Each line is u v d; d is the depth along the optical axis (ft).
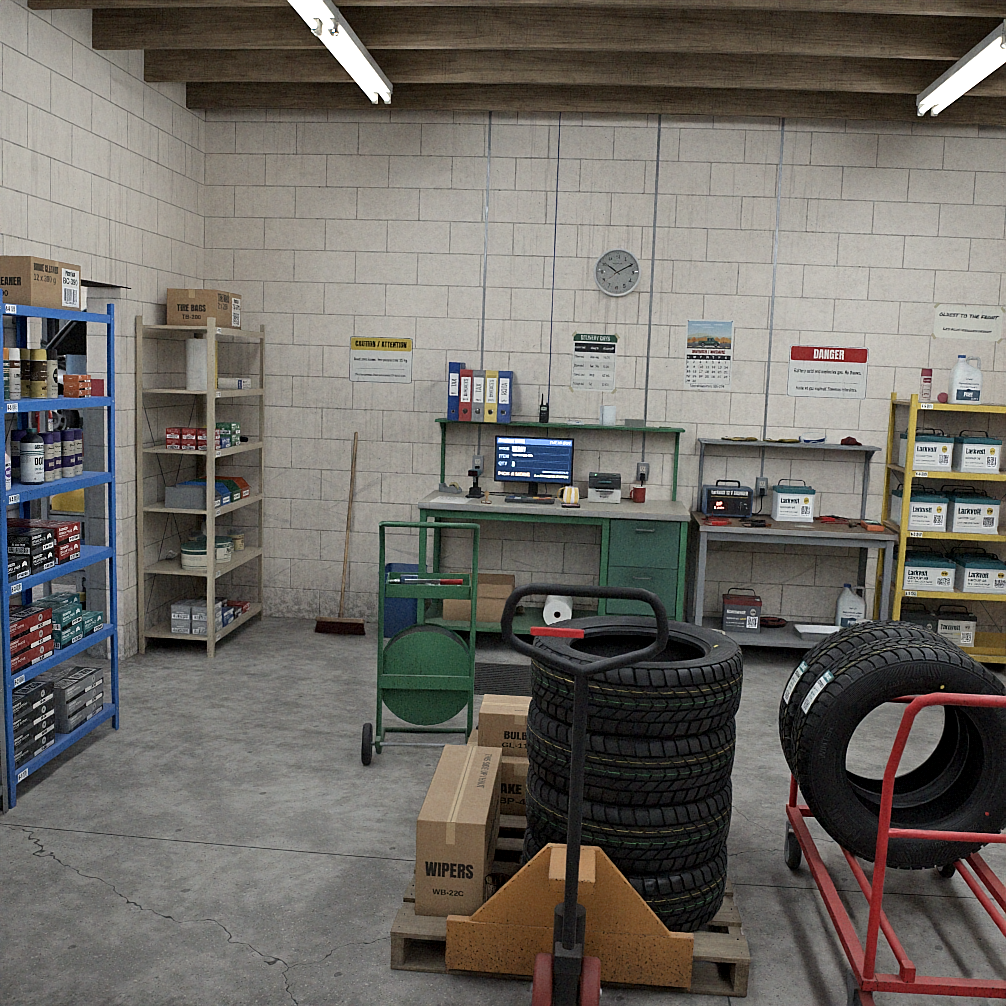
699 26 15.844
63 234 16.191
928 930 10.604
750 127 20.765
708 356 21.389
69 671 14.951
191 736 15.440
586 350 21.593
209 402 18.936
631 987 9.436
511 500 20.469
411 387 22.011
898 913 10.944
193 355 19.159
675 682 9.158
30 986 9.065
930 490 21.325
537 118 21.110
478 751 11.578
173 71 18.610
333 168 21.594
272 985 9.293
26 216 15.091
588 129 21.049
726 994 9.365
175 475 21.163
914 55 15.616
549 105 20.041
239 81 18.626
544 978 8.707
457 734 15.999
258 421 22.391
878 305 20.969
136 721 15.968
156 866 11.408
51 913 10.308
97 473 14.928
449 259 21.615
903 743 8.083
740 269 21.124
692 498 21.777
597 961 8.868
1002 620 21.515
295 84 20.413
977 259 20.685
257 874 11.343
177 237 20.637
